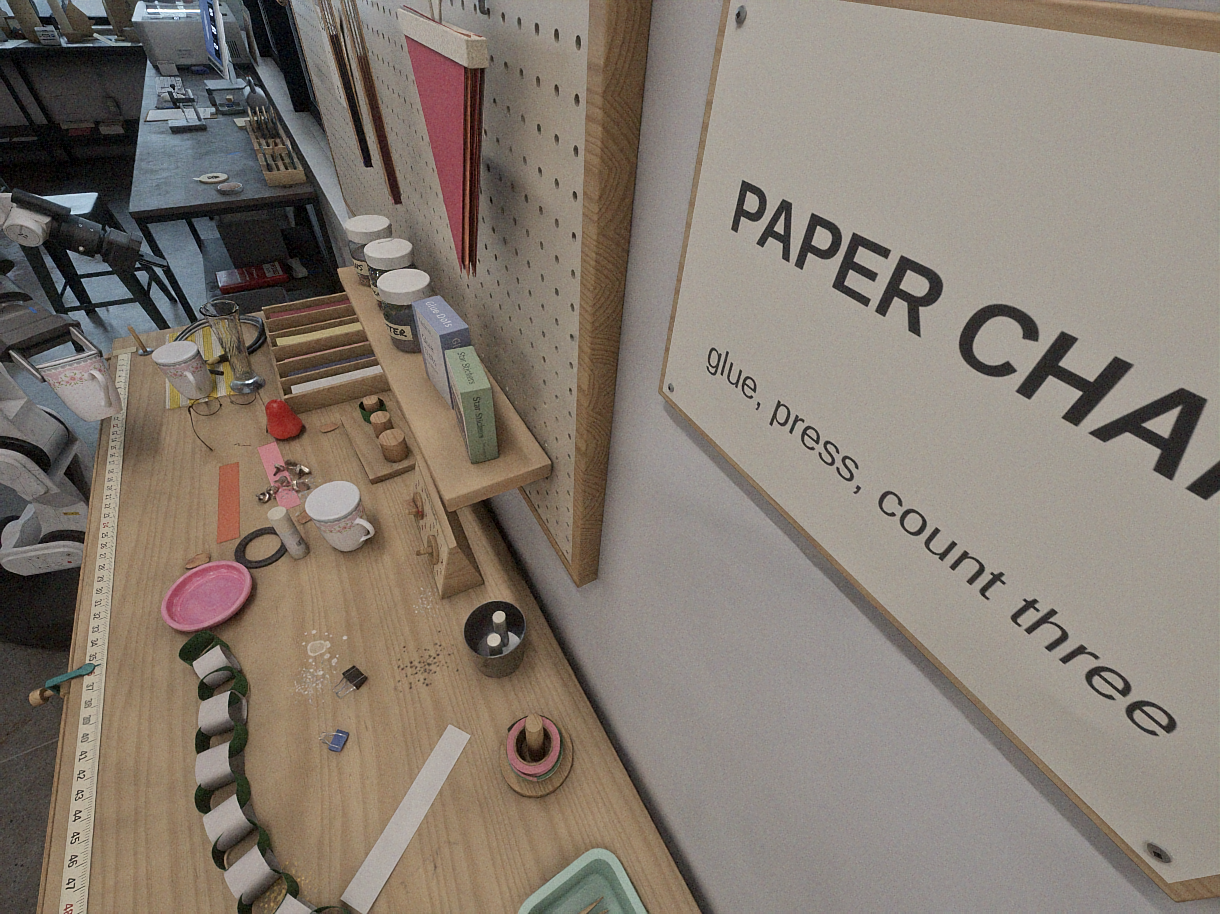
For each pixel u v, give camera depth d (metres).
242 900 0.579
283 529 0.871
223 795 0.675
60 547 1.466
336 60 0.655
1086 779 0.183
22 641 1.527
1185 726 0.153
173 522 0.971
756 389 0.266
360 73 0.553
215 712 0.700
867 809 0.305
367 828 0.659
